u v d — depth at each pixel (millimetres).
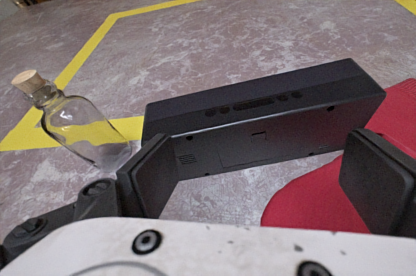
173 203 157
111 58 339
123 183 73
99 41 397
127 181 72
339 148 152
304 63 230
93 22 481
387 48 217
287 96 119
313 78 125
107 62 333
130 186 73
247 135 125
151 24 397
